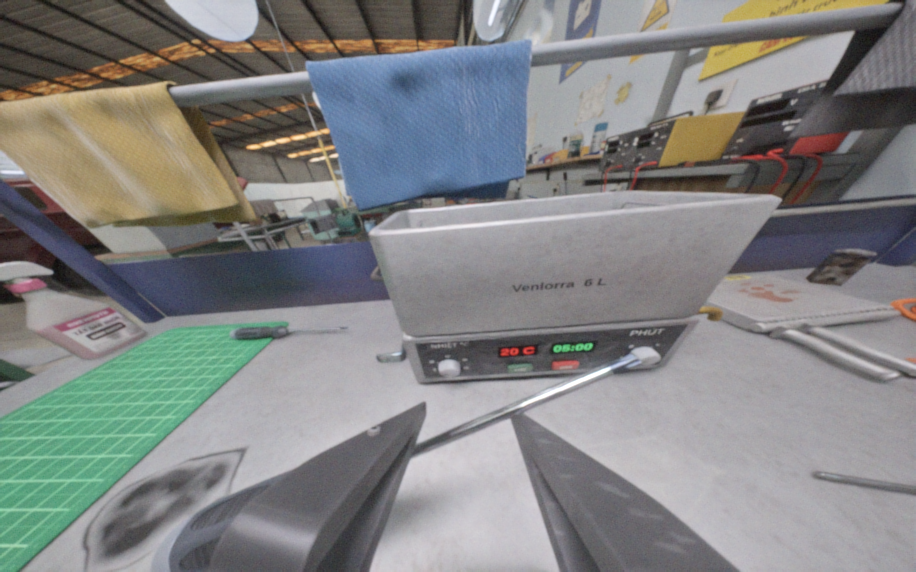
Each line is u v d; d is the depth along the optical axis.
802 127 0.332
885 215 0.467
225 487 0.228
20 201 0.415
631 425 0.249
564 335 0.257
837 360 0.289
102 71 7.454
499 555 0.171
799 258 0.526
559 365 0.284
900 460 0.202
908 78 0.278
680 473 0.207
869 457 0.205
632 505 0.052
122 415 0.318
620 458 0.221
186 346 0.464
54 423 0.316
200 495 0.223
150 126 0.299
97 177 0.330
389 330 0.458
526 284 0.215
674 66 0.911
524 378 0.319
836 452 0.211
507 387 0.308
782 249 0.511
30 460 0.269
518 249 0.193
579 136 1.308
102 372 0.410
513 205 0.328
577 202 0.327
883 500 0.180
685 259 0.201
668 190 1.021
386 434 0.083
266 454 0.254
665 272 0.209
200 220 0.406
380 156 0.317
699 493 0.193
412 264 0.200
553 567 0.164
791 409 0.250
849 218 0.470
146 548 0.192
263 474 0.236
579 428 0.251
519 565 0.166
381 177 0.334
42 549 0.196
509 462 0.227
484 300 0.226
